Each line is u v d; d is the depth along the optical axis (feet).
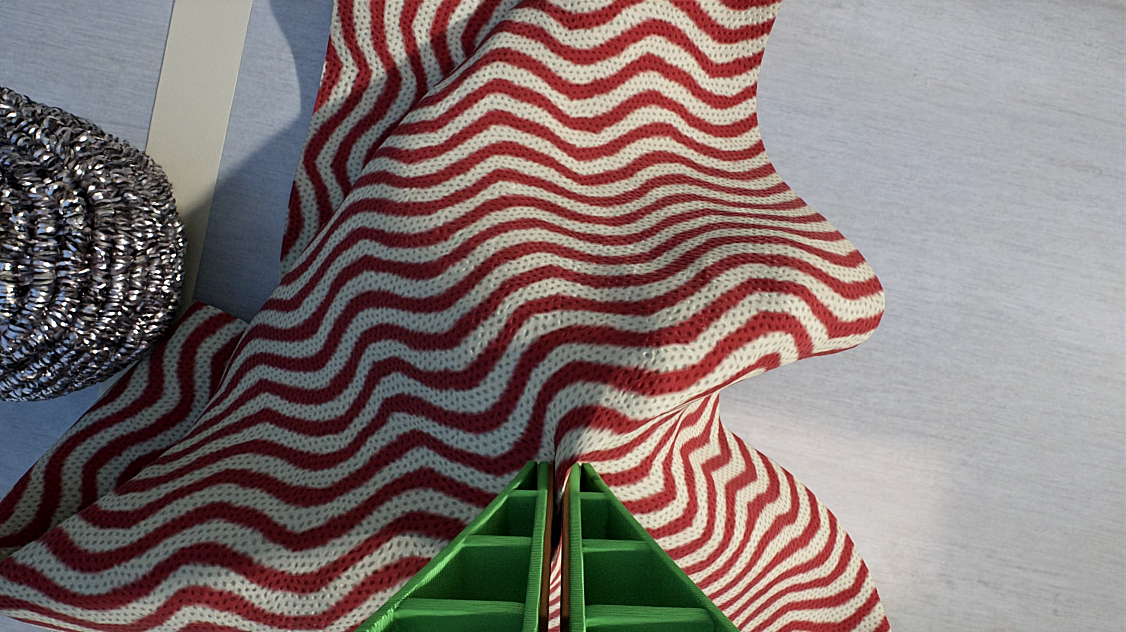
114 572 0.411
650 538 0.288
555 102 0.530
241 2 0.604
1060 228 0.588
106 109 0.615
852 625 0.605
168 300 0.560
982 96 0.586
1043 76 0.583
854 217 0.595
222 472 0.456
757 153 0.576
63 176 0.455
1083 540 0.601
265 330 0.528
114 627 0.429
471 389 0.397
